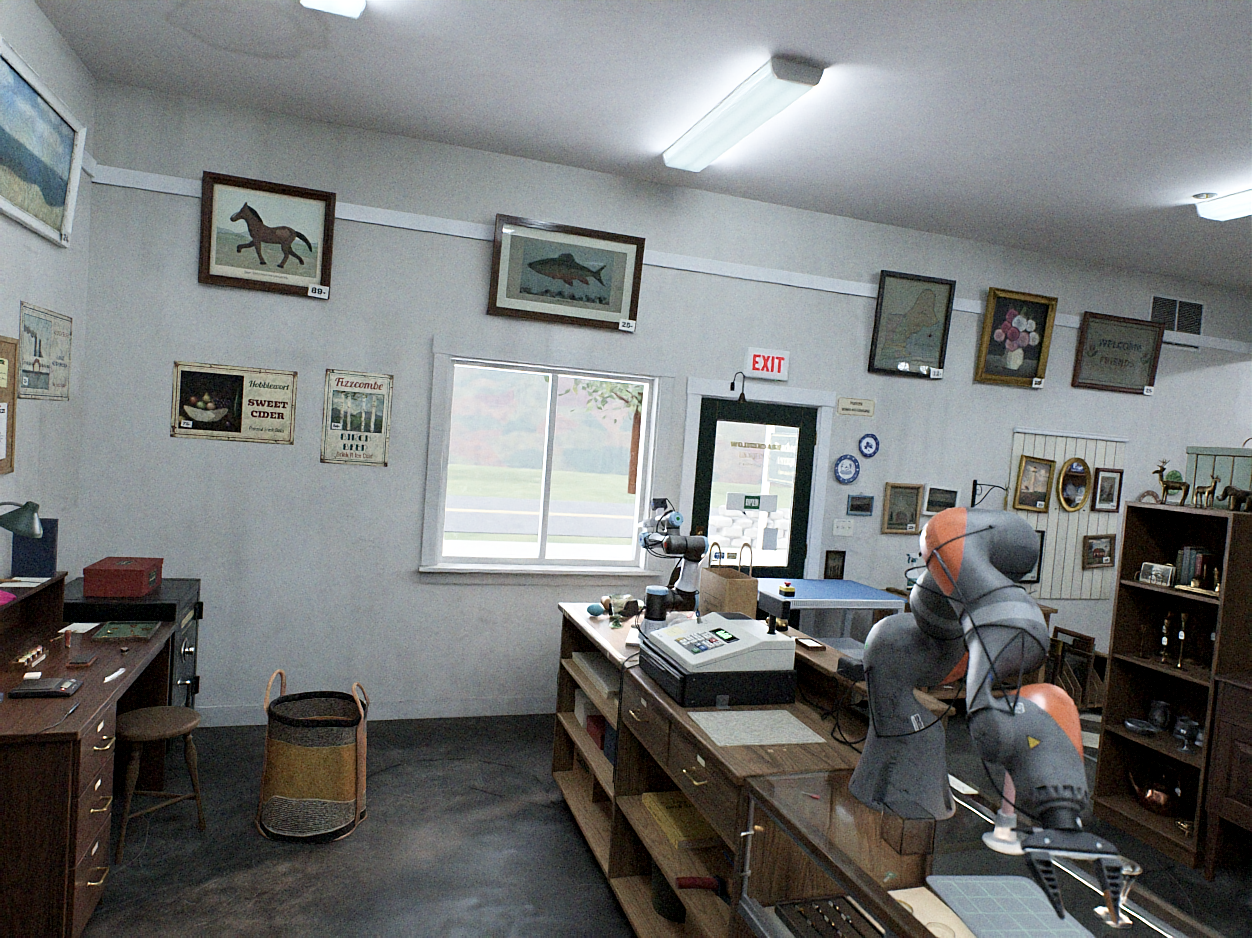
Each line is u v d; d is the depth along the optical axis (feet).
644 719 8.539
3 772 7.412
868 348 17.696
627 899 9.113
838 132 12.742
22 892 7.527
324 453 14.314
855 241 17.408
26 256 10.665
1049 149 12.785
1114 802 12.912
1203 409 21.007
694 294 16.324
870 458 17.910
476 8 9.781
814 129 12.694
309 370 14.151
